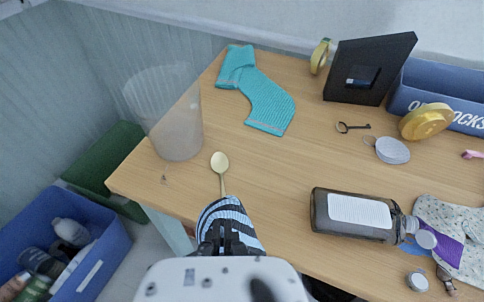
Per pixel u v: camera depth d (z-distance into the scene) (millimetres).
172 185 447
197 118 420
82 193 1224
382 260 371
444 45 583
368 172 470
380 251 380
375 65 506
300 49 713
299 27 679
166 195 435
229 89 620
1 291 970
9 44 866
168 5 786
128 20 893
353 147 508
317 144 512
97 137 1337
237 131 532
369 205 382
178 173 464
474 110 487
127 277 1161
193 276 148
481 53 568
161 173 463
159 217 561
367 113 572
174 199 430
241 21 731
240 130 534
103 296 1113
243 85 622
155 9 805
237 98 599
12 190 1024
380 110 579
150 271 156
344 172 469
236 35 759
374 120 558
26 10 879
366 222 366
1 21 828
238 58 669
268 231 397
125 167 470
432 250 378
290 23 680
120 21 905
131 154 490
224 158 477
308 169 473
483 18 524
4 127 927
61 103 1094
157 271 155
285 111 565
